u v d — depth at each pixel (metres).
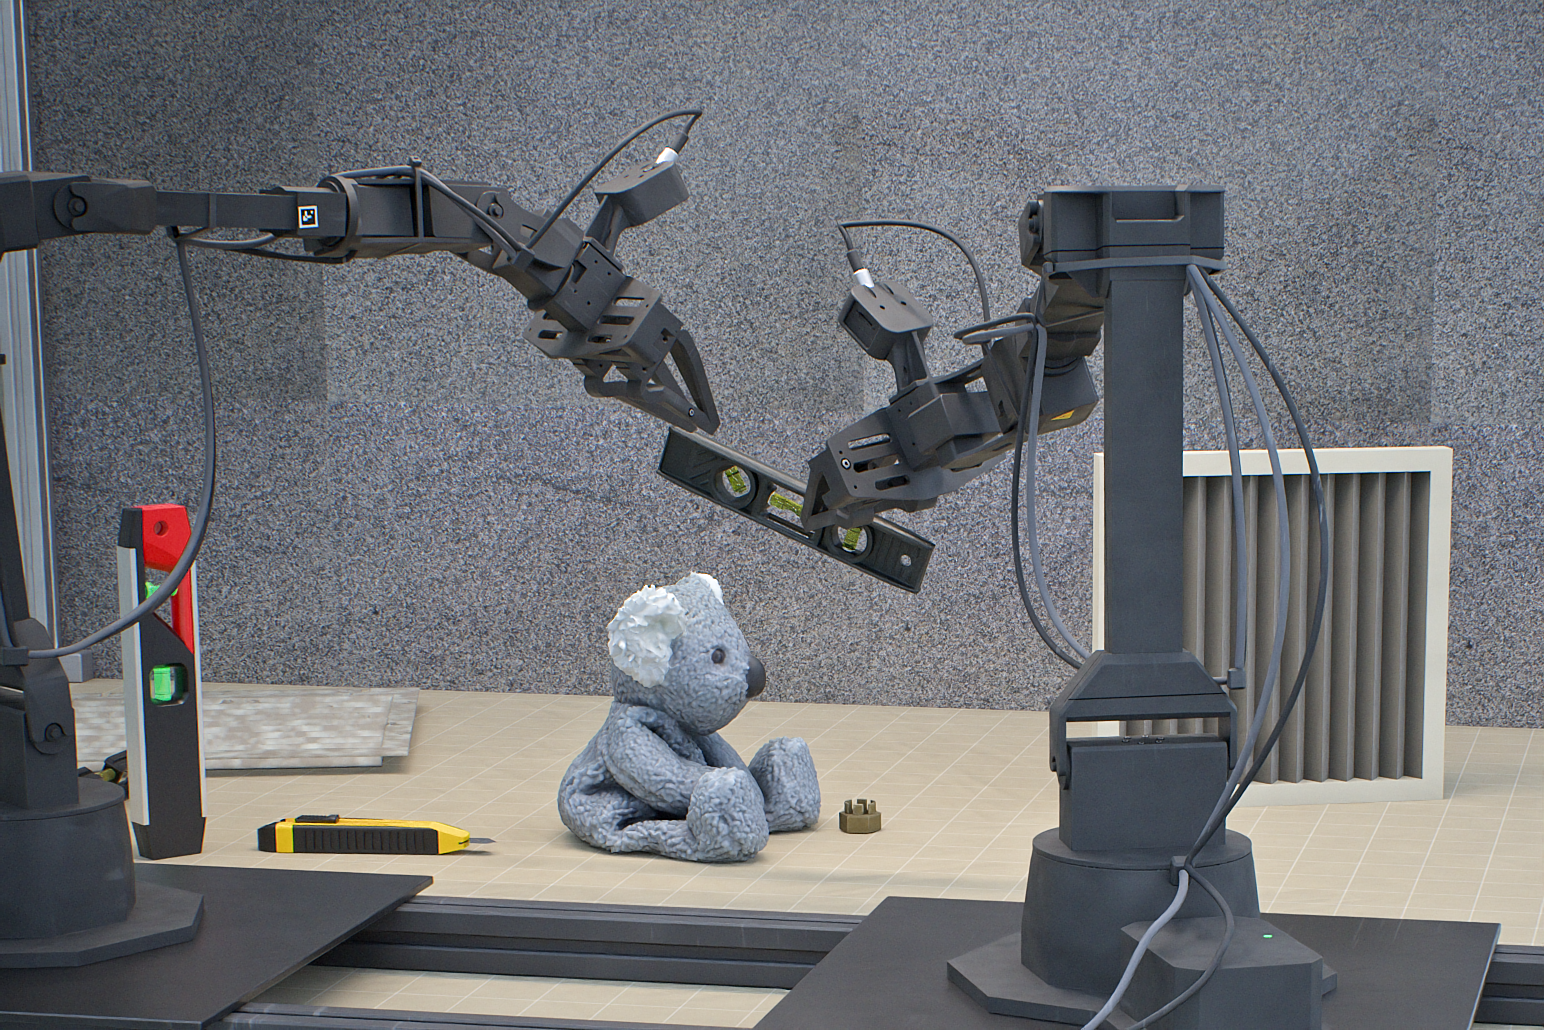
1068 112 3.186
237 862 2.697
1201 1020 1.978
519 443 3.341
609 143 3.267
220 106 3.326
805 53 3.218
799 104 3.228
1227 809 2.059
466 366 3.335
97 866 2.252
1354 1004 2.119
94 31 3.332
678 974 2.350
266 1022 2.104
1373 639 2.889
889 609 3.310
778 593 3.326
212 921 2.314
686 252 3.275
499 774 3.020
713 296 3.279
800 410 3.286
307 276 3.345
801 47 3.217
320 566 3.402
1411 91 3.129
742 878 2.648
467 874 2.660
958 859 2.710
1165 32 3.156
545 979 2.364
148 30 3.323
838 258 3.251
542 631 3.375
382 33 3.284
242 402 3.382
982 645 3.302
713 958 2.349
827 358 3.272
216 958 2.221
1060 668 3.293
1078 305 2.246
